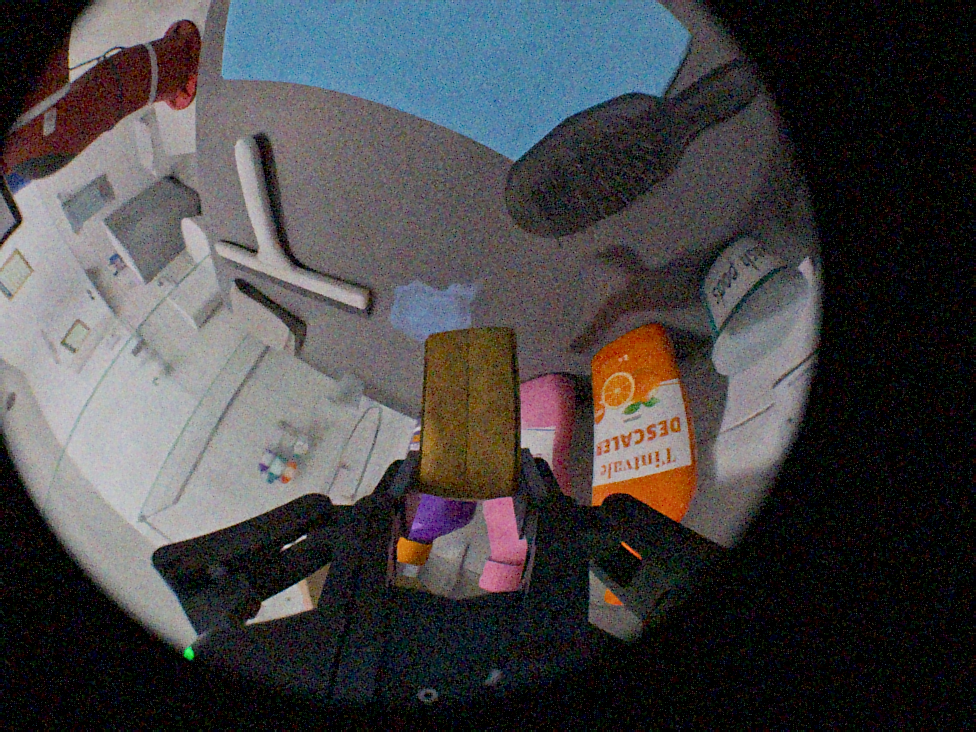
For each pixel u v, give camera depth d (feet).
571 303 0.621
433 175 0.526
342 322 1.095
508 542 0.487
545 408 0.763
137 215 3.880
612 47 0.185
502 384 0.261
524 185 0.395
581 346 0.715
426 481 0.233
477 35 0.277
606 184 0.323
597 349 0.696
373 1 0.262
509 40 0.264
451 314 0.821
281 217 0.770
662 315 0.499
